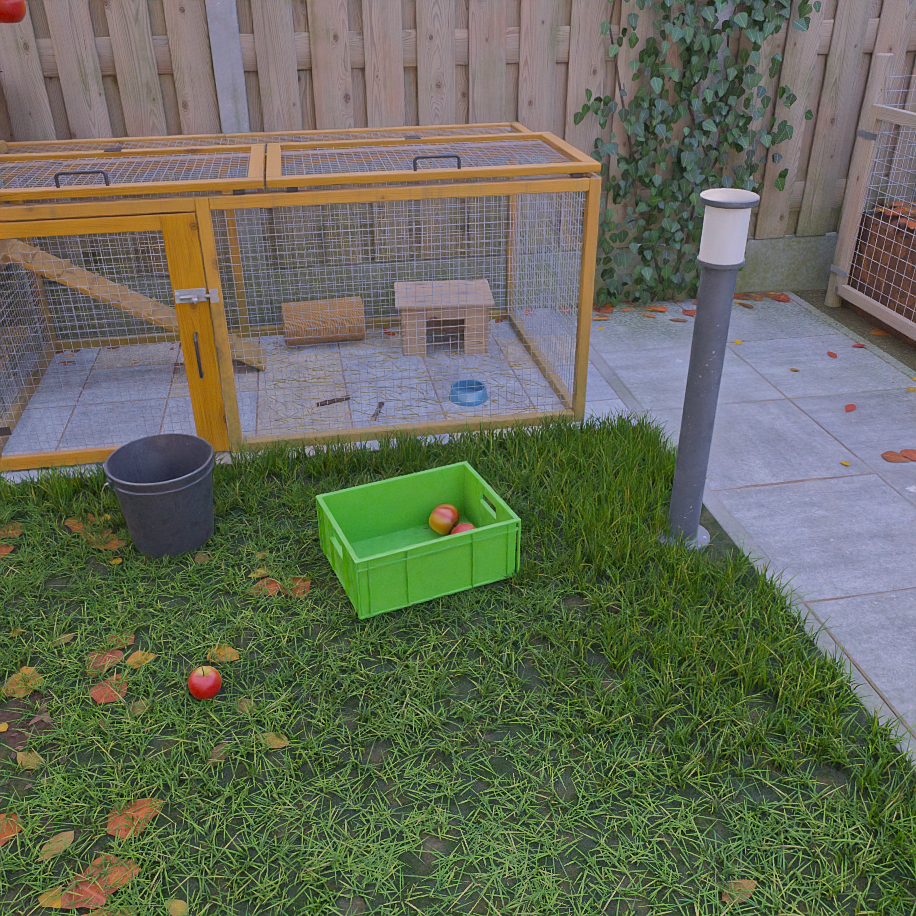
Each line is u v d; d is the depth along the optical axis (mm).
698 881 1424
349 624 1982
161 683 1826
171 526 2158
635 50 3331
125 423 2848
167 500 2113
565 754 1646
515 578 2073
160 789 1593
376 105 3267
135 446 2264
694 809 1544
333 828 1509
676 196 3553
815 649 1895
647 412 2770
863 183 3417
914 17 3482
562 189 2452
